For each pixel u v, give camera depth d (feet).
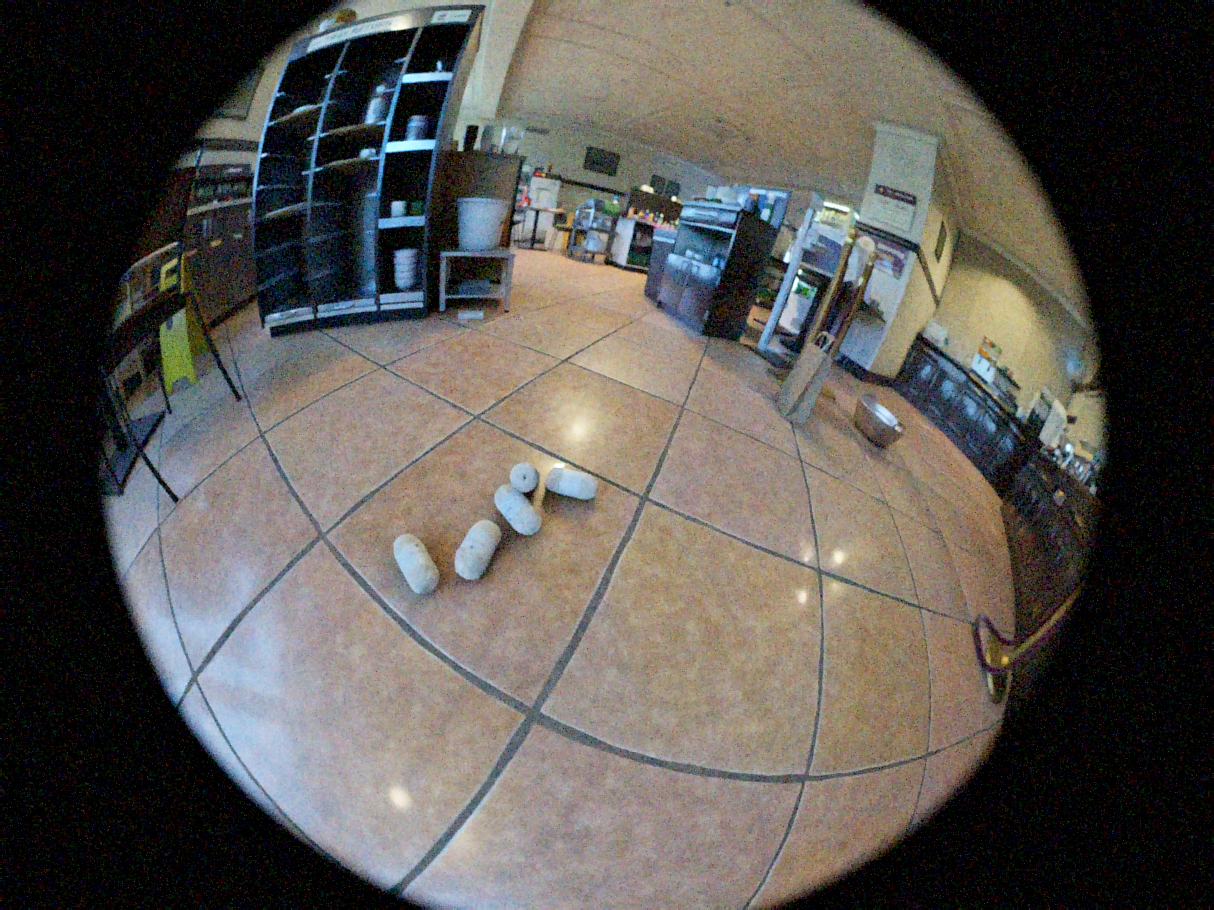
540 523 1.587
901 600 1.504
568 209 19.773
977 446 5.992
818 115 5.531
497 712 0.854
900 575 1.721
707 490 2.215
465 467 1.897
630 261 12.637
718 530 1.921
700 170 20.055
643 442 2.531
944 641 1.065
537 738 0.799
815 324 4.197
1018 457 3.840
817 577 1.680
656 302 7.728
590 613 1.333
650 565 1.616
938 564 1.844
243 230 2.504
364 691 0.708
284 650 0.629
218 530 0.793
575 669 1.089
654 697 1.024
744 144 11.955
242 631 0.529
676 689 1.063
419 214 3.133
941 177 3.017
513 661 1.059
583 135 15.824
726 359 4.989
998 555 2.017
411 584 1.103
